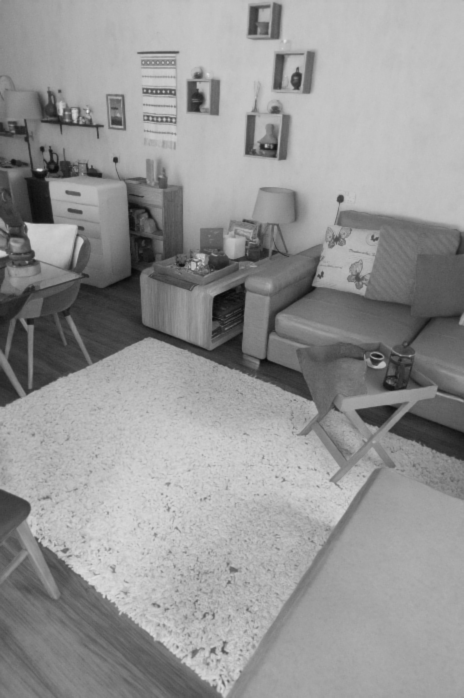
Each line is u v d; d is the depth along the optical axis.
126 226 4.135
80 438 2.269
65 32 4.401
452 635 1.086
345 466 2.076
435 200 3.070
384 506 1.435
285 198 3.400
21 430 2.313
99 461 2.131
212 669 1.373
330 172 3.410
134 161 4.479
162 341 3.234
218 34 3.529
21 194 5.273
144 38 3.921
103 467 2.106
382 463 2.203
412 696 0.967
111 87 4.316
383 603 1.146
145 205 4.238
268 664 1.019
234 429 2.396
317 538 1.807
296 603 1.154
